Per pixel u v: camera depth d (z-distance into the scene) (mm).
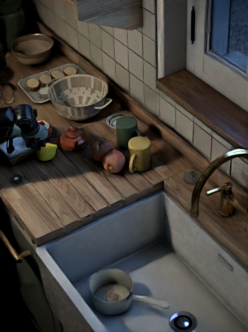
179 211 2251
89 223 2206
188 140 2365
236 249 2037
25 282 2642
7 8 2944
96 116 2614
